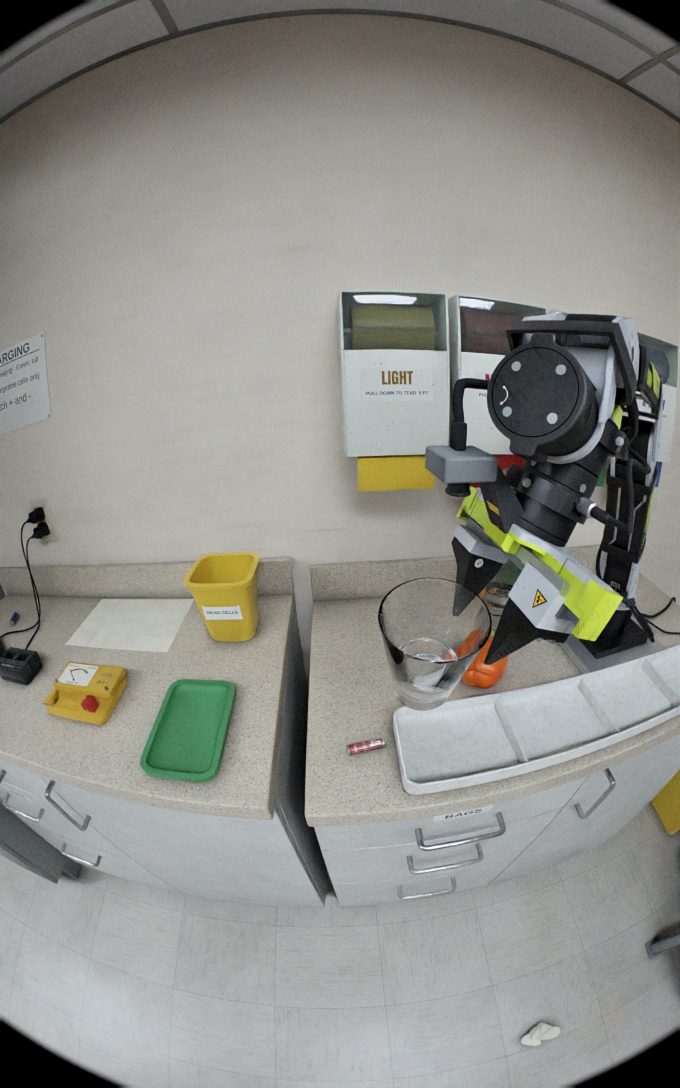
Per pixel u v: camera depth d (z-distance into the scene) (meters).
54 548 0.738
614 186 0.433
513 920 0.622
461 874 0.596
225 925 0.656
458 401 0.215
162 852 0.494
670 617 0.611
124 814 0.419
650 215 0.452
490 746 0.426
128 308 0.548
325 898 0.781
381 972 0.524
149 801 0.349
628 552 0.464
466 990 0.421
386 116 0.401
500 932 0.593
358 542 0.768
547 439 0.172
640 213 0.456
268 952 0.584
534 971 0.422
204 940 0.589
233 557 0.665
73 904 0.558
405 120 0.406
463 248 0.538
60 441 0.639
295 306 0.579
